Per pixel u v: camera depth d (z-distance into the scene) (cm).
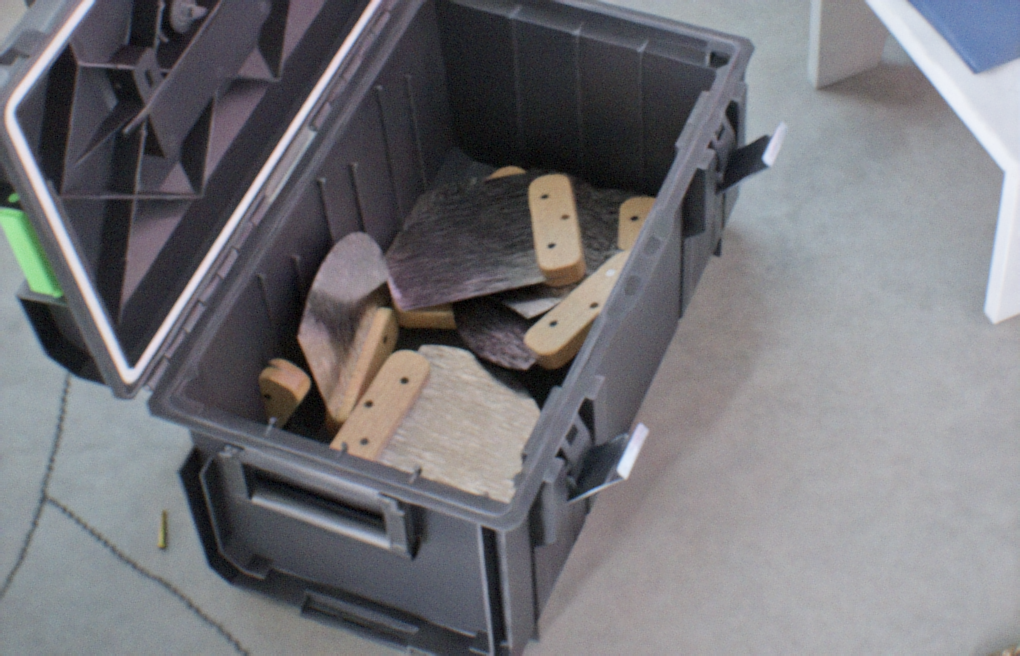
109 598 198.8
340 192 205.7
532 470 178.1
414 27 212.9
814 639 193.9
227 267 192.3
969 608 195.3
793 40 241.4
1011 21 205.7
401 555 183.9
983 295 218.0
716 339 215.7
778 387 211.8
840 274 220.3
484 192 220.1
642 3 245.8
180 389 184.5
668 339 210.6
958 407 209.4
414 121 216.7
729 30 242.6
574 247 209.7
